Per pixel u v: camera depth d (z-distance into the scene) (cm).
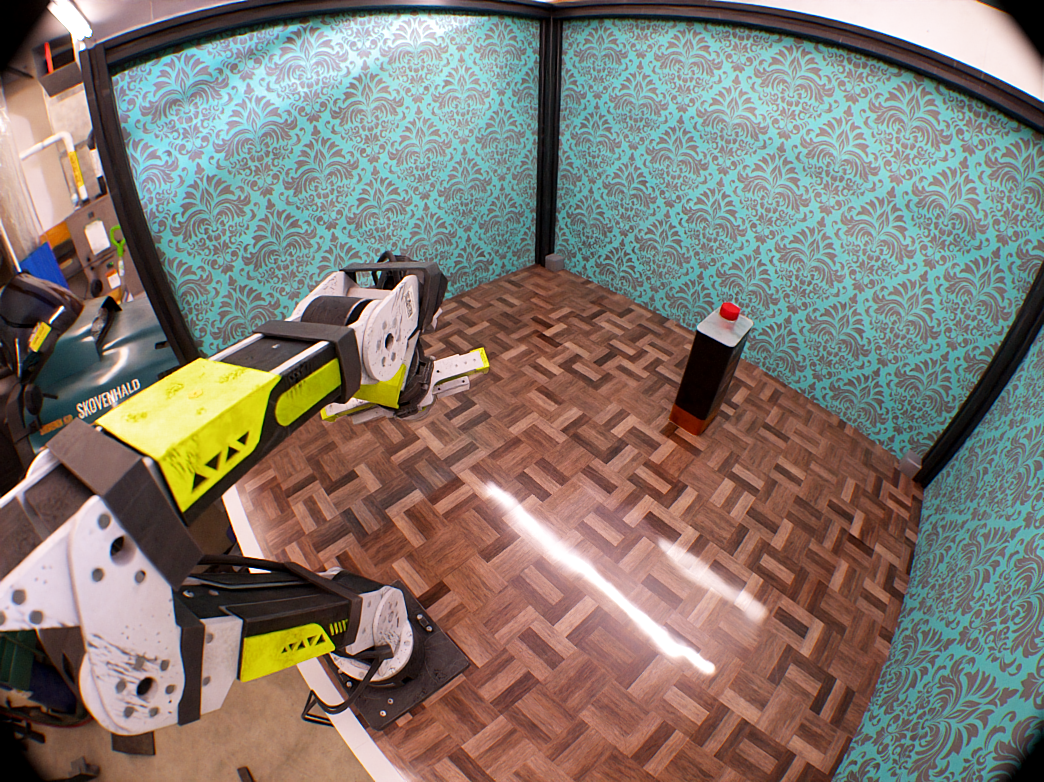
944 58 23.5
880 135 41.0
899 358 56.1
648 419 71.2
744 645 41.7
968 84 22.8
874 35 29.8
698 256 81.7
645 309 98.6
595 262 104.5
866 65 35.6
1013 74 50.0
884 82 35.1
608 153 84.0
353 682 37.4
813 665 37.9
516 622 45.8
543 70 78.2
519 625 45.5
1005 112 21.2
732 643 42.1
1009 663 13.8
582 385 77.5
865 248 53.3
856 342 62.4
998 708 11.8
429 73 63.7
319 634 22.1
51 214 169.8
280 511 55.5
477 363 43.8
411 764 32.0
